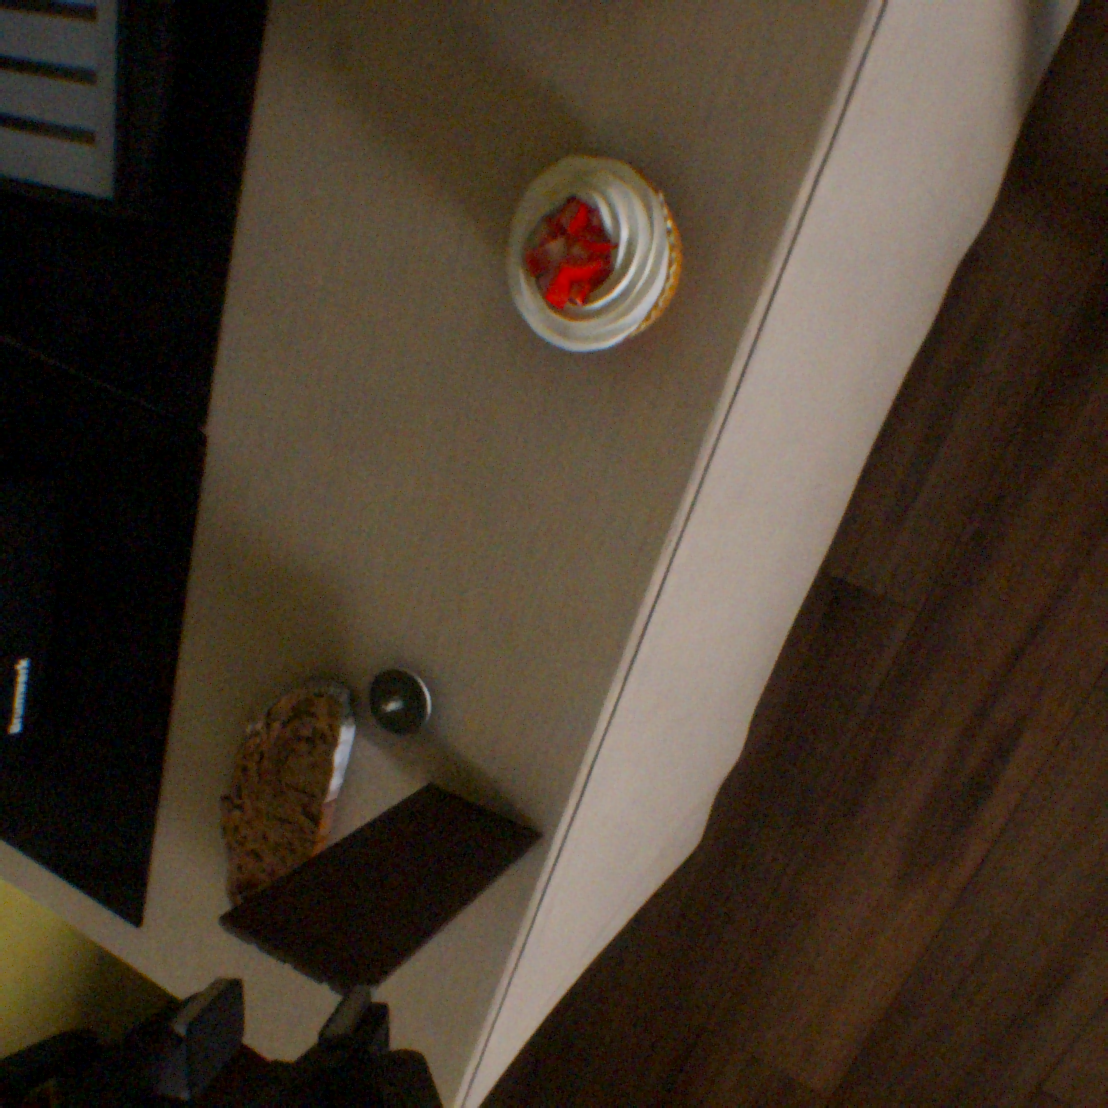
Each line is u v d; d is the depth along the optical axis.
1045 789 1.081
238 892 0.583
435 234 0.422
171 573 0.545
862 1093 1.295
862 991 1.250
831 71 0.342
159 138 0.438
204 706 0.570
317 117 0.429
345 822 0.549
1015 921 1.139
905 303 0.663
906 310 0.681
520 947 0.525
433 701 0.498
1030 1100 1.197
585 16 0.370
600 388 0.411
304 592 0.512
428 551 0.472
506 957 0.528
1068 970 1.130
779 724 1.190
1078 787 1.065
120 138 0.439
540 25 0.378
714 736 0.844
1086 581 1.002
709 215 0.373
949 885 1.160
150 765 0.602
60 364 0.538
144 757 0.602
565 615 0.450
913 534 1.059
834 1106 1.320
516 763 0.487
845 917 1.230
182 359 0.497
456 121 0.403
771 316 0.382
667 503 0.414
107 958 1.466
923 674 1.099
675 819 0.853
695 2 0.353
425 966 0.557
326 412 0.473
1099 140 0.891
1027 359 0.966
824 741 1.172
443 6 0.392
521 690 0.473
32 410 0.554
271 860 0.566
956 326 0.983
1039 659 1.043
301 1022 0.618
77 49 0.436
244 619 0.536
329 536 0.494
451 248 0.421
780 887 1.256
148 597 0.559
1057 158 0.908
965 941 1.172
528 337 0.418
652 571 0.426
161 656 0.569
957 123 0.529
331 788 0.531
